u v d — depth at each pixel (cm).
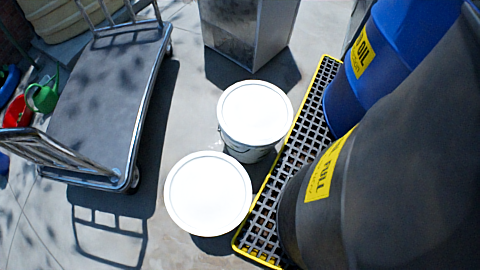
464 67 9.9
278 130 76.9
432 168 13.2
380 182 21.8
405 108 20.6
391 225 17.7
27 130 29.8
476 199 7.2
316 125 100.2
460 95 10.5
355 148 31.9
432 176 13.0
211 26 118.0
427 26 32.0
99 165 60.6
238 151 89.0
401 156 18.7
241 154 91.5
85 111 85.2
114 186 71.3
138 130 82.8
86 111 85.2
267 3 83.0
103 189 71.5
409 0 33.6
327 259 34.3
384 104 29.9
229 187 67.9
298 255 55.5
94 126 81.8
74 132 80.3
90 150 76.9
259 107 80.6
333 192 35.7
